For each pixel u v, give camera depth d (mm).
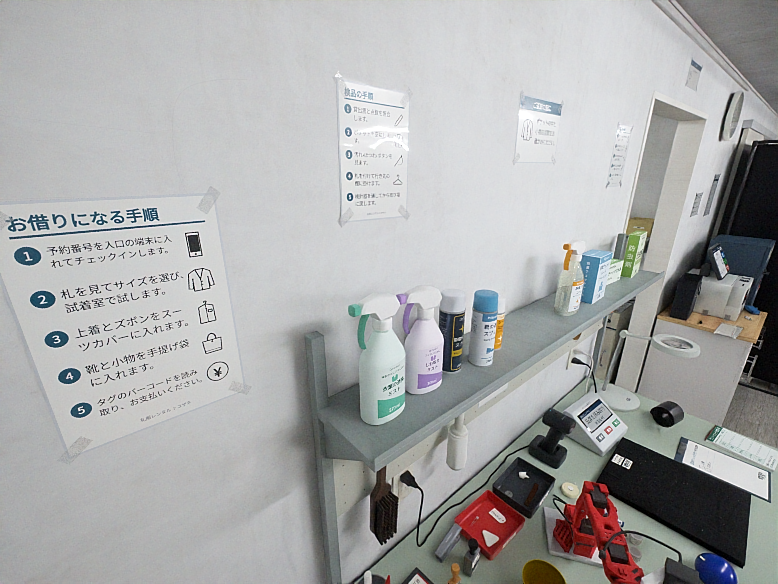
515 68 835
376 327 576
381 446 564
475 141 807
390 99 628
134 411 484
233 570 662
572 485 1166
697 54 1702
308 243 595
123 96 398
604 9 1034
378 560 977
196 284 495
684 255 2715
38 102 357
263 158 513
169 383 504
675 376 2552
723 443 1349
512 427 1359
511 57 816
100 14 370
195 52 431
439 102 707
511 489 1165
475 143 809
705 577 877
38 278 388
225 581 656
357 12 551
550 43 902
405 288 777
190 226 472
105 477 482
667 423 1449
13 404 402
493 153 861
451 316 720
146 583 557
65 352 420
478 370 775
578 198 1236
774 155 2719
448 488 1141
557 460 1233
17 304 383
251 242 532
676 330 2487
